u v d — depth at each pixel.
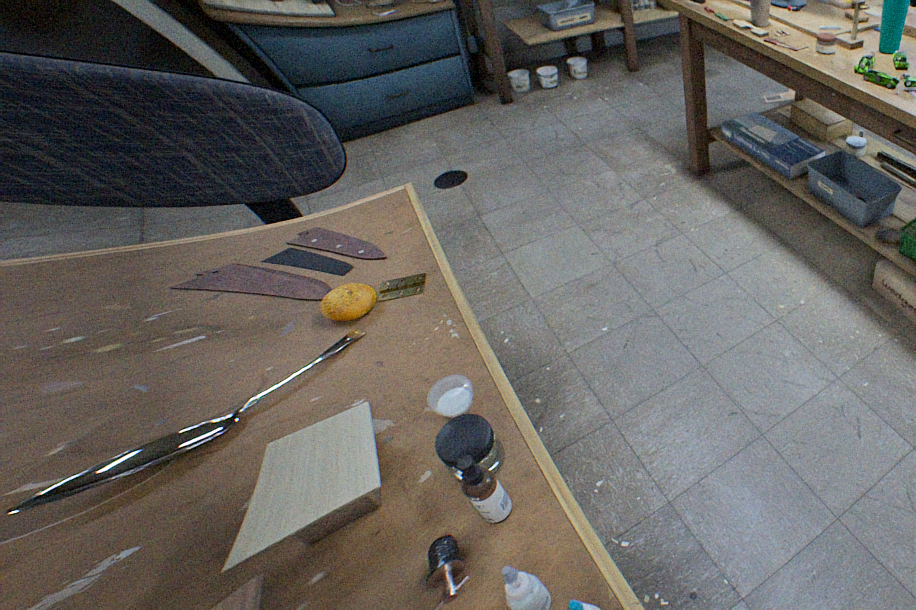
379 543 0.557
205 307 0.808
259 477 0.568
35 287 0.846
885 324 1.876
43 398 0.715
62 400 0.711
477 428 0.609
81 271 0.868
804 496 1.387
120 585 0.568
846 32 1.842
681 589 1.186
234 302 0.814
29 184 1.158
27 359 0.757
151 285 0.844
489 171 2.486
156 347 0.757
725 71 3.583
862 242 2.230
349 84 2.511
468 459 0.526
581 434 1.484
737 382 1.652
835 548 1.285
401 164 2.498
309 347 0.749
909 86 1.500
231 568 0.519
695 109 2.347
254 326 0.778
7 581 0.589
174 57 2.547
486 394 0.715
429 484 0.606
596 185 2.444
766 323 1.847
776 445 1.496
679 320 1.836
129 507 0.614
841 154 2.149
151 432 0.669
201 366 0.730
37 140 1.132
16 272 0.868
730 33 1.867
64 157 1.147
